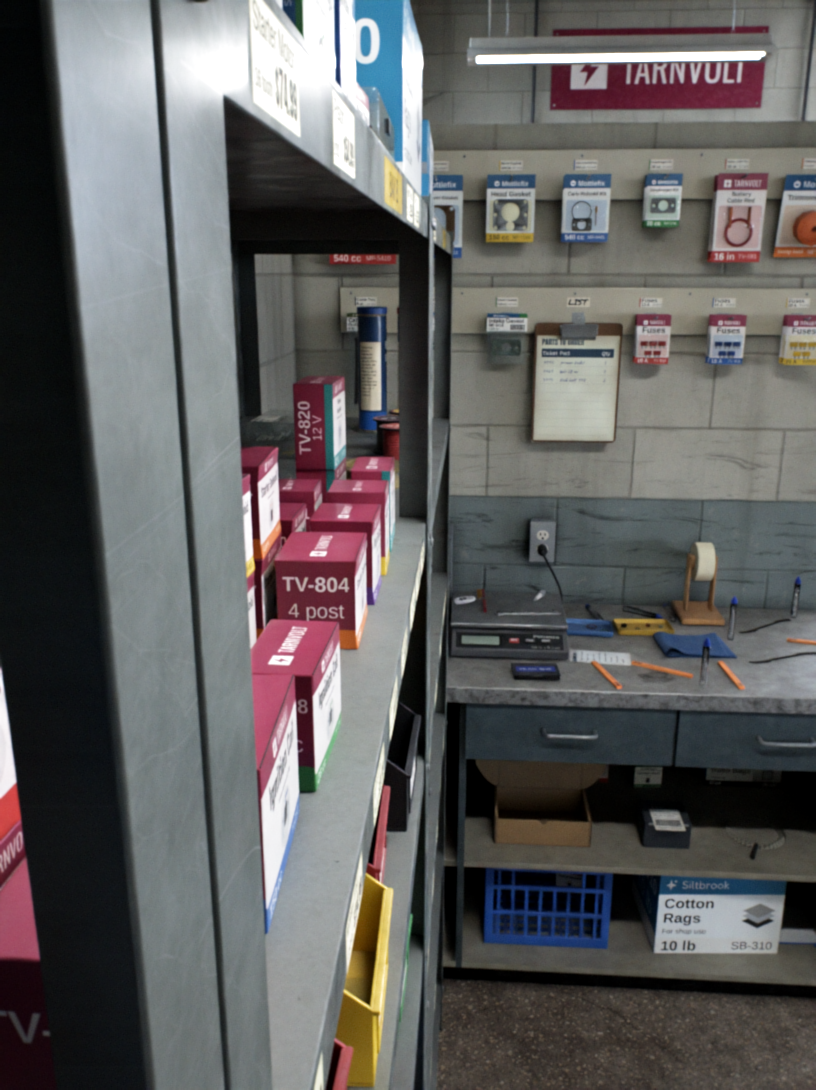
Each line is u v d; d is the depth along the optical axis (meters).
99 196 0.121
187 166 0.157
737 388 2.530
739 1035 2.332
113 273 0.126
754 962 2.438
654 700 2.158
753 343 2.494
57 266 0.148
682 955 2.463
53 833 0.178
